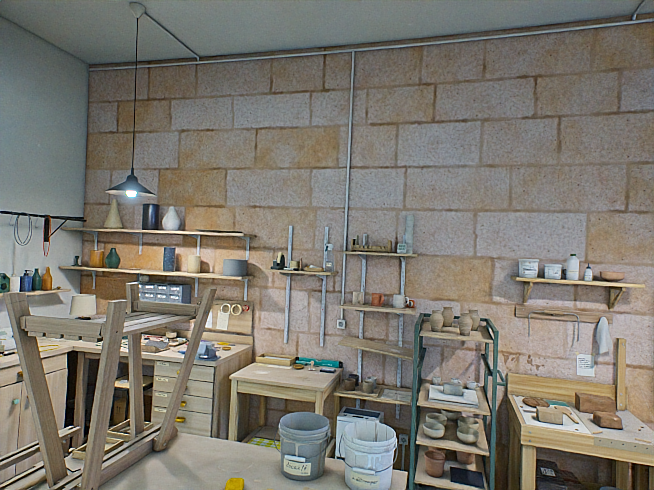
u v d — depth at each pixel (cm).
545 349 320.8
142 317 187.0
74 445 355.3
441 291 341.0
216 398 324.2
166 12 330.5
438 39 345.3
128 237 419.3
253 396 381.6
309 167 372.1
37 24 362.0
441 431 281.8
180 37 367.6
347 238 361.6
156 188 411.9
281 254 363.3
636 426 273.1
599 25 313.8
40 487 161.6
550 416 268.2
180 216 404.4
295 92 376.5
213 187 396.0
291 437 170.6
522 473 264.1
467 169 337.4
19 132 368.8
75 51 407.1
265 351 379.4
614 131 312.1
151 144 414.0
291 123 376.9
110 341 141.8
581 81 318.2
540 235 322.9
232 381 321.3
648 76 307.5
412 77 350.0
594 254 313.8
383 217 354.0
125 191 333.2
